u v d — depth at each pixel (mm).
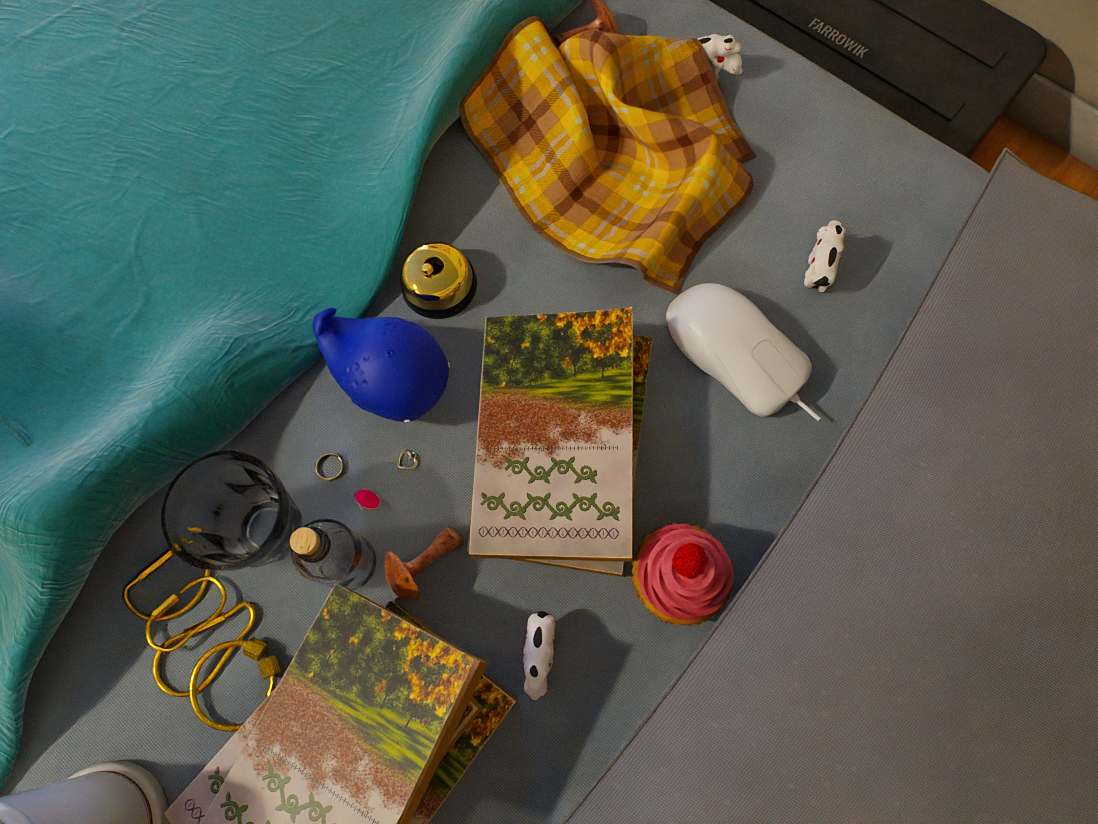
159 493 523
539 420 494
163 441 479
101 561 508
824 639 367
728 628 410
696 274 569
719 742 367
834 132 605
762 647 381
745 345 511
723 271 568
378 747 406
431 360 494
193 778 467
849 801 334
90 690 483
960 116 1002
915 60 1032
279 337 537
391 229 555
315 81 621
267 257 573
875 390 475
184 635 489
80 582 464
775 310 557
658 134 565
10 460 470
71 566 447
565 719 474
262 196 588
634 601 496
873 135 604
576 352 504
